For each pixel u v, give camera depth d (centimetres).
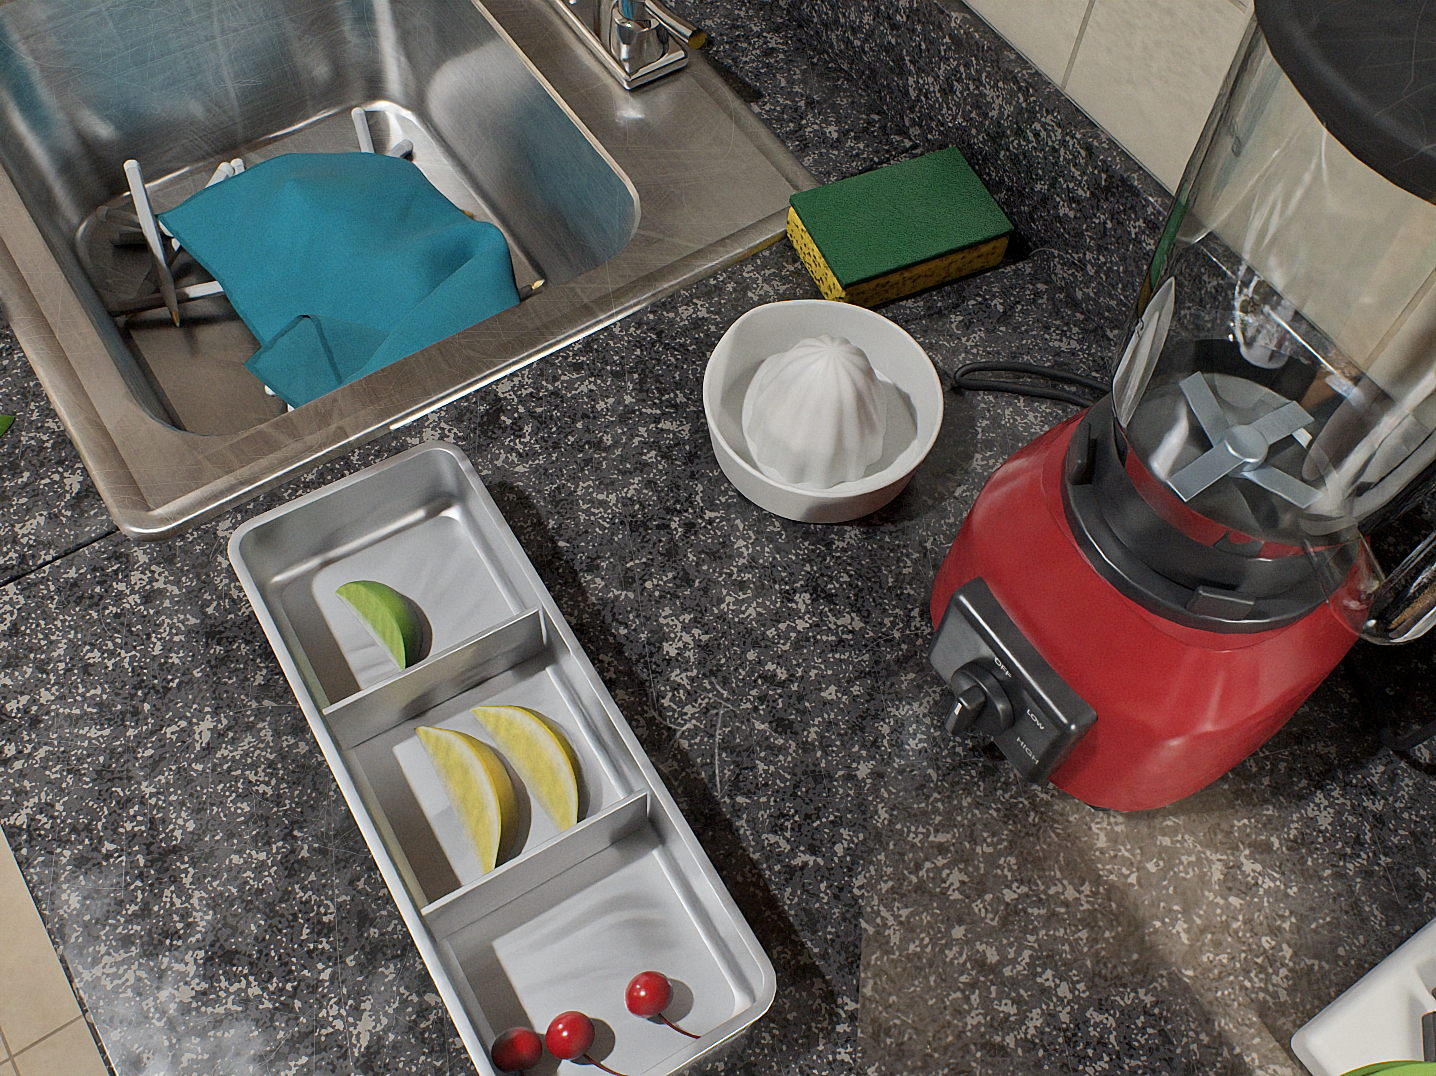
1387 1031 56.6
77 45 91.3
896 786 63.6
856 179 78.0
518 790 62.5
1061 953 60.1
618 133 83.2
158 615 66.1
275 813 61.6
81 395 71.8
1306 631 54.4
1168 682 53.9
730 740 64.3
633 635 66.8
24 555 67.4
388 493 66.7
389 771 62.7
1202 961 60.2
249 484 69.5
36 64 90.6
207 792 61.9
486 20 88.2
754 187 81.5
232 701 64.1
